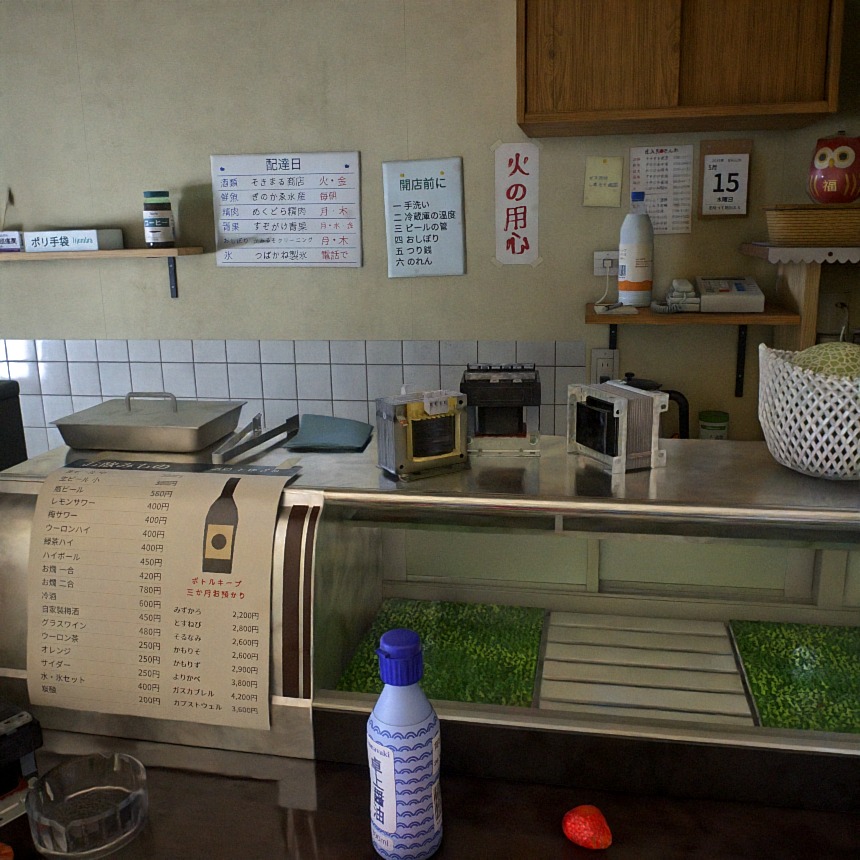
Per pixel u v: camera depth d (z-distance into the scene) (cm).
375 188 218.2
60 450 109.1
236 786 85.3
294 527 88.9
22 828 79.5
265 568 88.5
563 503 85.6
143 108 225.3
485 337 221.8
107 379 246.8
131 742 93.0
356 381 231.7
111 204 233.6
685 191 203.5
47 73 228.3
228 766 88.5
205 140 224.1
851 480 89.1
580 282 213.7
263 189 223.8
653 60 169.1
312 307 229.2
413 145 213.8
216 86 220.1
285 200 223.4
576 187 208.4
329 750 88.7
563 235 211.8
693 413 215.8
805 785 79.1
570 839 75.7
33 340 248.6
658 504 83.8
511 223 213.5
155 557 91.1
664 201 205.1
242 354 236.5
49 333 247.0
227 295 233.2
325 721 87.9
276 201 223.9
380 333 227.1
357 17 209.0
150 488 93.6
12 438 127.0
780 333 198.4
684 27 168.4
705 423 206.4
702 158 200.8
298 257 226.4
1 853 74.4
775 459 97.6
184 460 103.1
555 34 171.6
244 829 79.1
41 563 93.7
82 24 223.2
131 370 244.5
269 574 88.4
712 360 211.8
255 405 239.4
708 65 169.2
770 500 83.5
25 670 95.2
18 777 81.8
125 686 91.6
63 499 94.8
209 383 240.6
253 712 88.9
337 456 103.3
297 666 88.3
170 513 91.8
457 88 208.4
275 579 88.6
